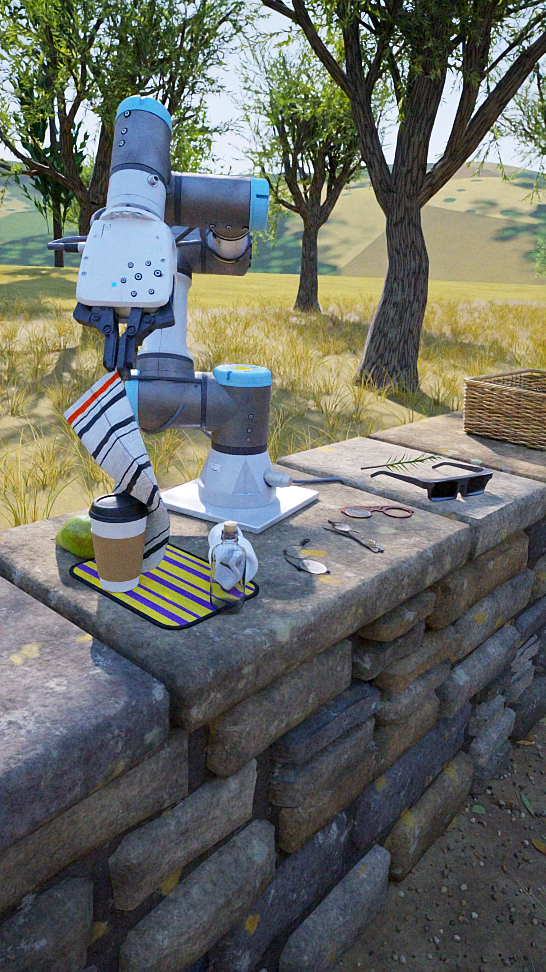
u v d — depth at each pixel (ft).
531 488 4.233
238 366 3.530
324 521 3.510
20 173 28.147
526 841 4.661
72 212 122.206
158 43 28.836
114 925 2.471
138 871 2.401
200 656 2.289
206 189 2.803
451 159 17.335
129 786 2.275
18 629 2.388
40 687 2.090
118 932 2.497
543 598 5.371
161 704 2.126
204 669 2.240
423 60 16.242
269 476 3.524
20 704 2.010
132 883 2.405
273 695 2.695
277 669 2.534
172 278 2.446
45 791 1.839
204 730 2.574
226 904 2.722
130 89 27.847
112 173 2.516
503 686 4.878
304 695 2.856
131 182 2.461
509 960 3.888
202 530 3.305
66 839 2.133
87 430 2.396
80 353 22.679
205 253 3.494
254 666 2.416
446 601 3.716
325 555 3.115
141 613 2.514
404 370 19.818
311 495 3.757
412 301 19.120
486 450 5.029
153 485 2.433
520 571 4.441
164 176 2.556
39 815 1.843
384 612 3.104
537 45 15.798
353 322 36.907
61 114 27.530
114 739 1.999
